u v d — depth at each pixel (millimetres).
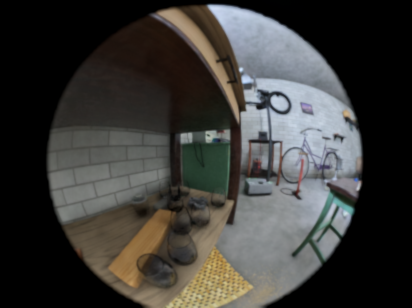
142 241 187
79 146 180
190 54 75
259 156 1921
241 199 972
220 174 837
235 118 369
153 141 678
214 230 321
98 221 189
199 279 177
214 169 859
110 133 363
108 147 363
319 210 364
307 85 890
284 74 1061
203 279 185
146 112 273
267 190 977
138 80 109
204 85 161
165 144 797
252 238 422
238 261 276
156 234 237
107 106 148
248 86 370
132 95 152
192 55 78
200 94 199
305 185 1023
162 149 771
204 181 918
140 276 66
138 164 572
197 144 899
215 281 164
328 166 776
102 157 331
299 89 1102
